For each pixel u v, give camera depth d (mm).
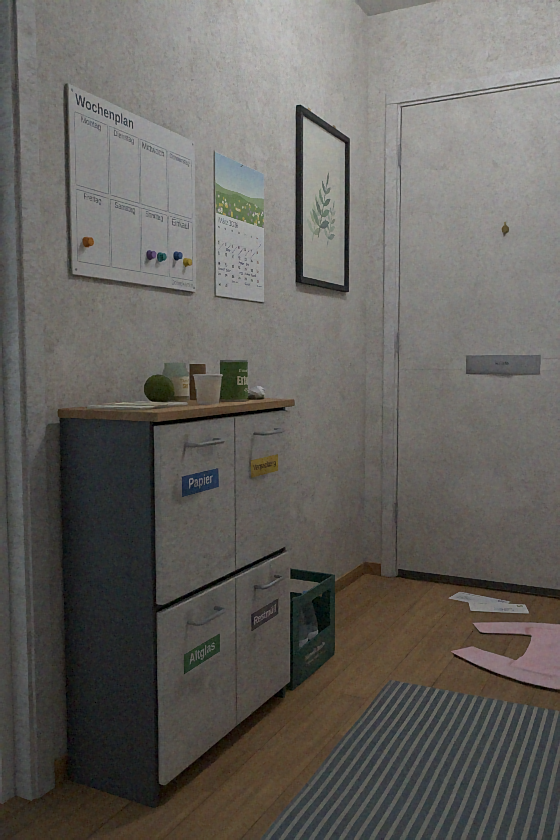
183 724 1684
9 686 1656
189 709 1703
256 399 2069
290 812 1614
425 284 3235
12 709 1666
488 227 3100
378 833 1542
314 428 2922
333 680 2293
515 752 1862
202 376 1817
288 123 2639
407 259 3263
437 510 3282
